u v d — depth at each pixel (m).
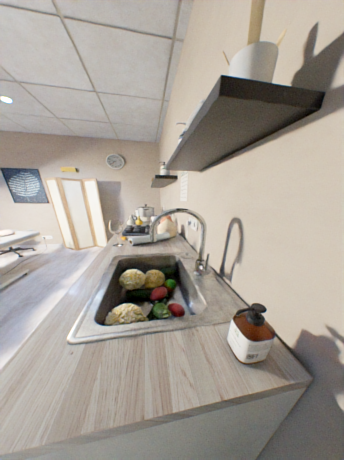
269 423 0.330
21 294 1.580
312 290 0.275
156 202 3.062
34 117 1.866
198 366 0.285
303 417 0.307
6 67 1.147
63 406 0.228
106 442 0.223
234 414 0.270
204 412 0.243
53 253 2.738
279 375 0.272
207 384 0.257
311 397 0.288
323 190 0.249
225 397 0.241
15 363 0.286
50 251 2.837
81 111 1.724
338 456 0.250
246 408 0.269
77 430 0.205
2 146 2.311
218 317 0.400
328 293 0.251
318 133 0.252
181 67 1.022
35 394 0.242
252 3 0.213
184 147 0.435
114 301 0.592
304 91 0.232
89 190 2.645
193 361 0.293
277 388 0.258
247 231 0.445
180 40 0.942
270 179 0.353
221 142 0.394
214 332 0.358
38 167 2.493
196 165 0.670
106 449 0.233
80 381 0.259
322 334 0.263
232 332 0.302
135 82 1.282
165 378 0.265
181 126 1.111
